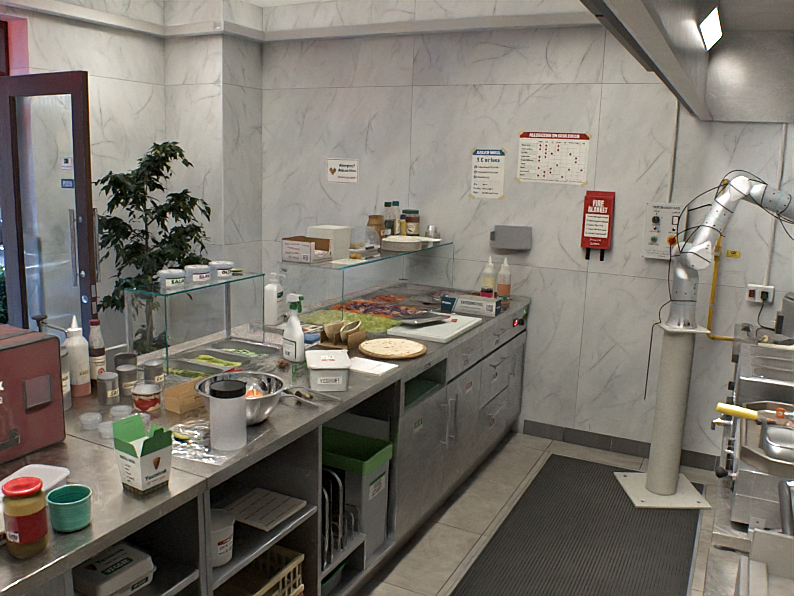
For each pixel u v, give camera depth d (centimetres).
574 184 407.4
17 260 404.4
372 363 275.0
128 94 453.0
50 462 177.8
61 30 401.8
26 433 180.0
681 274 344.4
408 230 445.2
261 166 506.0
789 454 190.7
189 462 181.8
